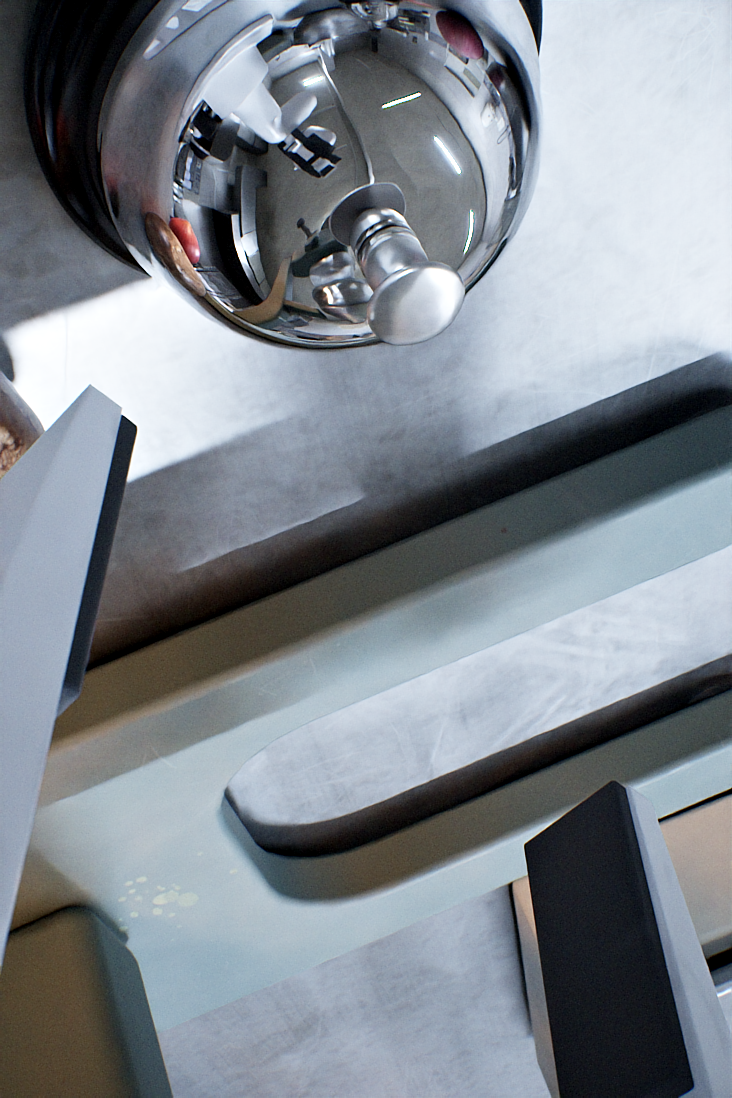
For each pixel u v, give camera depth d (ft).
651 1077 0.365
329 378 0.964
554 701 1.399
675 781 1.453
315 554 1.100
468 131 0.664
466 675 1.307
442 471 1.077
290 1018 1.769
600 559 1.103
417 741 1.366
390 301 0.652
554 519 1.076
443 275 0.653
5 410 0.806
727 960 1.612
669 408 1.114
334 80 0.635
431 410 1.022
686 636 1.391
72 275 0.830
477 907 1.709
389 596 1.066
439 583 1.066
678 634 1.383
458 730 1.377
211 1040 1.737
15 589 0.287
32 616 0.285
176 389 0.924
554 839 0.449
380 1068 2.015
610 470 1.091
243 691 1.072
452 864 1.425
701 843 1.603
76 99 0.712
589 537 1.075
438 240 0.694
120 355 0.887
